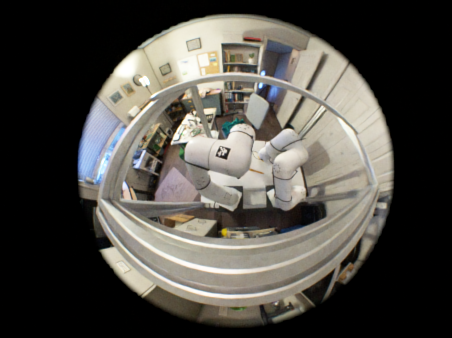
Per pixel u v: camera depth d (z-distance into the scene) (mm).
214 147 149
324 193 857
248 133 172
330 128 665
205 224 874
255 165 676
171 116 1783
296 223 1061
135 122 79
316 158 1059
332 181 727
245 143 159
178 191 1250
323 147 877
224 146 150
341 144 539
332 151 712
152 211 138
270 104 2431
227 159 146
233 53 614
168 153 1553
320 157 965
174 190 1252
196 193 1254
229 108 2049
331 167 751
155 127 1146
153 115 121
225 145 152
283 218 1113
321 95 574
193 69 843
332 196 293
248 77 110
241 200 549
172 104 1591
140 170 1018
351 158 413
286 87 116
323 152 890
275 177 266
